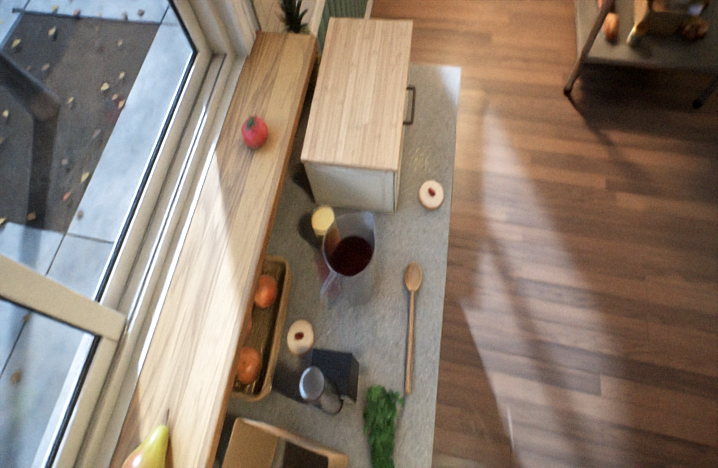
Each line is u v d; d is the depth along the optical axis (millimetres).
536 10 2541
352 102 972
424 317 961
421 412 883
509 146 2189
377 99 967
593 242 1937
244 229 837
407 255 1025
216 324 766
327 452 710
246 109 960
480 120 2273
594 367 1730
